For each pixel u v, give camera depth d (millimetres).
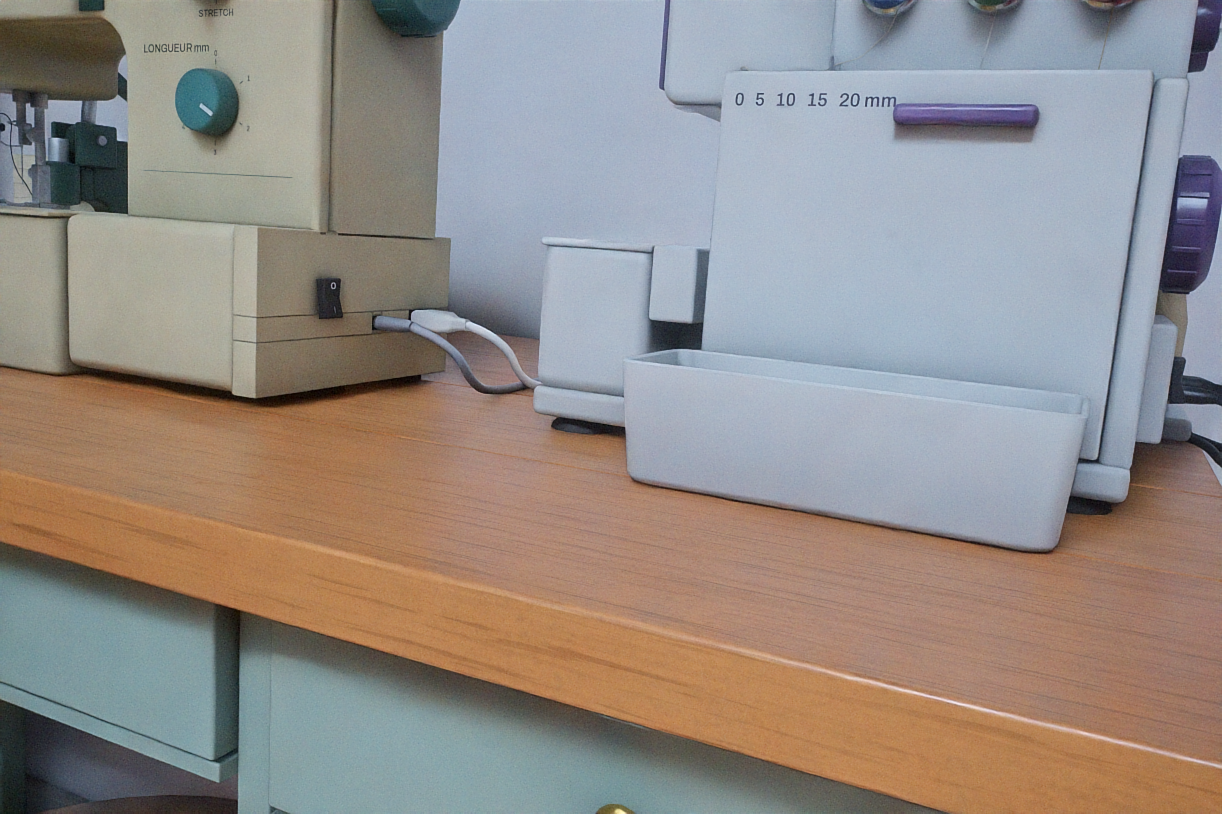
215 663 372
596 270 488
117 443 418
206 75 531
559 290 498
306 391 577
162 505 336
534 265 970
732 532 351
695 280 469
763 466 384
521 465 430
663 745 302
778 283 448
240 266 501
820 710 244
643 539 336
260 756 380
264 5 527
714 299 462
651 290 478
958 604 293
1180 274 478
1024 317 407
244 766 384
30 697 422
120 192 961
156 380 578
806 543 344
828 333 441
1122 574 334
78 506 350
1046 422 338
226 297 508
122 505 340
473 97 977
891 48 457
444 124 995
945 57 448
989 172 406
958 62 446
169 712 384
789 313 448
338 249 547
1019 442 343
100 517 346
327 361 551
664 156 901
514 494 382
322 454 424
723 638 256
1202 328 740
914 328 426
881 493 367
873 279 430
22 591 413
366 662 347
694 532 348
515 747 325
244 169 545
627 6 900
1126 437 400
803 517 378
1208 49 462
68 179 908
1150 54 415
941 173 414
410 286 608
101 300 546
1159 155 384
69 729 1350
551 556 311
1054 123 394
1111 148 387
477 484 393
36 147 713
